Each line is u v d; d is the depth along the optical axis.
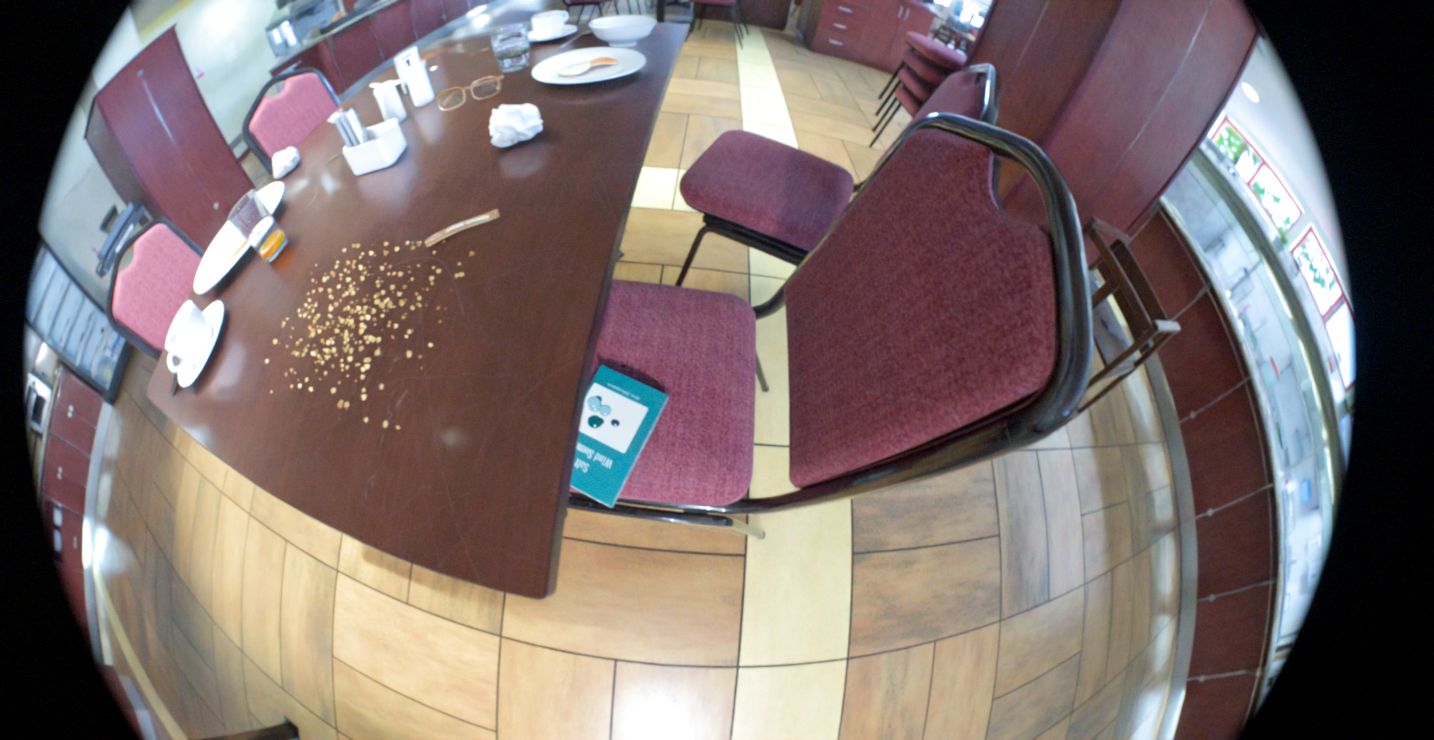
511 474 0.241
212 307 0.258
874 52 2.690
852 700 0.702
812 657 0.769
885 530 0.937
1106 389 0.831
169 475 0.593
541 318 0.301
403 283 0.310
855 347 0.399
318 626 0.611
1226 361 0.619
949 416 0.258
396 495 0.222
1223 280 1.084
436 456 0.240
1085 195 0.732
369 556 0.767
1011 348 0.207
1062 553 0.874
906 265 0.334
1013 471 1.030
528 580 0.210
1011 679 0.669
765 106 2.009
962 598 0.831
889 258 0.361
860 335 0.394
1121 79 0.346
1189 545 0.700
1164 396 1.197
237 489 0.725
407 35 2.569
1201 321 0.836
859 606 0.835
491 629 0.742
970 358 0.243
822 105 2.131
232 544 0.619
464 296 0.306
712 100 1.988
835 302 0.456
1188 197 1.306
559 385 0.275
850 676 0.738
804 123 1.945
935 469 0.273
